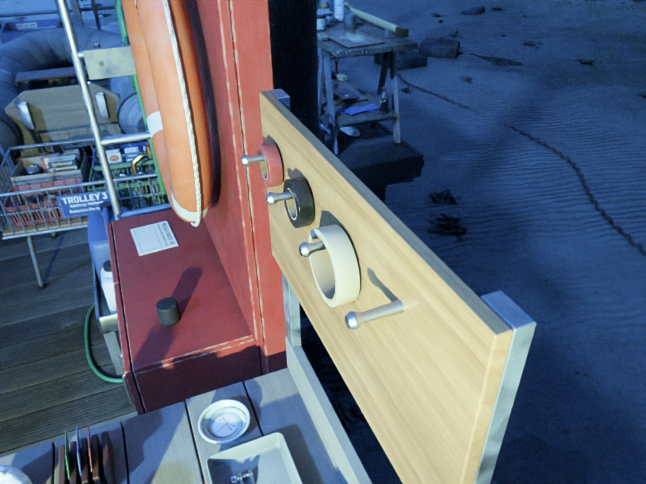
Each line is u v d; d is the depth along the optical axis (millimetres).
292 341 1028
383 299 515
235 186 958
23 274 2780
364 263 541
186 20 863
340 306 646
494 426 417
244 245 1008
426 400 475
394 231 461
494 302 380
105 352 2308
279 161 734
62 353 2313
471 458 430
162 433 981
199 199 1005
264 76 846
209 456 902
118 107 3321
